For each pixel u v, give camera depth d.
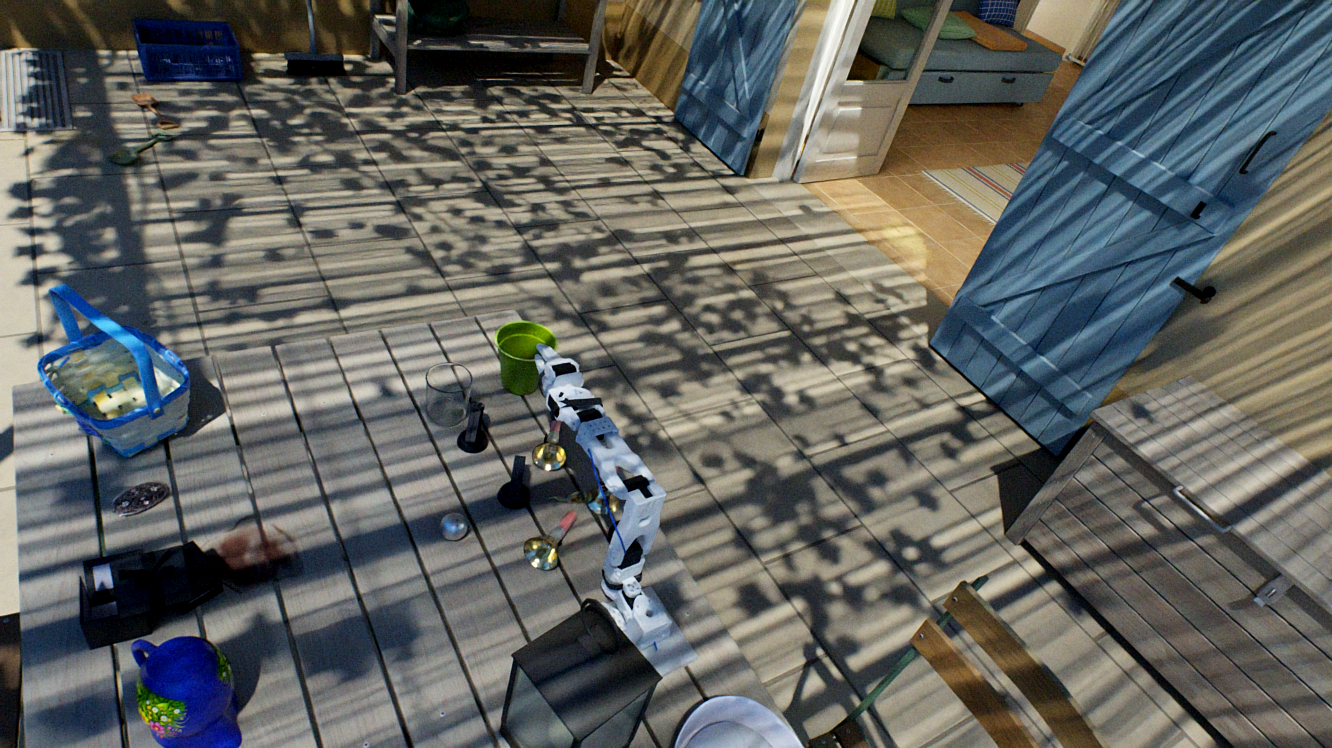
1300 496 2.198
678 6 4.523
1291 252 2.319
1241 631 2.083
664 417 2.708
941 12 4.106
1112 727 2.168
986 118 6.025
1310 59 2.157
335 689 1.053
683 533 2.344
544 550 1.253
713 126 4.361
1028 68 6.141
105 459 1.238
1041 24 8.284
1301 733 2.008
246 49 4.076
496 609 1.194
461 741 1.039
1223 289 2.483
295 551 1.192
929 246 4.152
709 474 2.551
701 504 2.446
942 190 4.760
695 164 4.273
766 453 2.685
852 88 4.101
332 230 3.092
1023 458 2.978
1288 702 2.020
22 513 1.141
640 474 1.118
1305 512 2.147
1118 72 2.572
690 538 2.336
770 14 3.842
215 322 2.569
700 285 3.379
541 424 1.508
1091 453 2.340
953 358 3.310
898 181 4.718
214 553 1.161
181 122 3.440
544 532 1.322
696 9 4.393
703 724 1.119
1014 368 3.079
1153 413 2.351
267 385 1.427
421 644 1.127
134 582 1.003
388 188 3.411
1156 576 2.245
